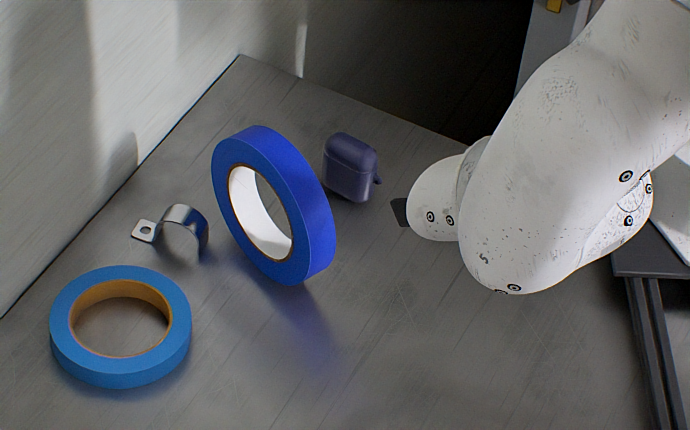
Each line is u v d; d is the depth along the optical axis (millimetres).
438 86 2103
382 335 1204
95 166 1238
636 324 1221
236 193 1228
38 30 1076
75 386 1150
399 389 1170
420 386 1174
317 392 1163
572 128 829
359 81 1776
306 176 1153
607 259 1277
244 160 1180
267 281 1233
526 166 858
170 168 1310
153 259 1240
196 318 1202
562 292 1249
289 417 1145
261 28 1443
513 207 881
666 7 801
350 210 1292
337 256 1257
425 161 1339
